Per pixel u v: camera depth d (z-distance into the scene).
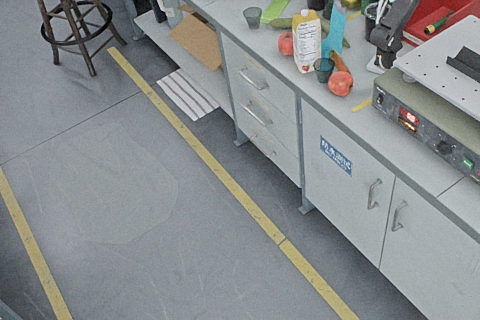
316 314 1.919
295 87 1.585
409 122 1.336
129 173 2.485
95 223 2.315
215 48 2.440
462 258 1.362
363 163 1.552
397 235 1.606
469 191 1.253
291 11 1.830
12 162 2.630
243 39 1.757
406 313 1.881
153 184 2.422
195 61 2.748
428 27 1.633
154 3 2.917
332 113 1.480
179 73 2.929
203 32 2.519
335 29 1.499
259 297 1.990
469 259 1.336
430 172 1.303
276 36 1.746
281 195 2.293
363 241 1.851
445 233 1.369
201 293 2.030
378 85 1.370
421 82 1.279
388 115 1.402
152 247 2.196
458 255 1.371
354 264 2.032
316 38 1.506
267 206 2.263
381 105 1.406
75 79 3.013
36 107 2.890
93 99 2.876
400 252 1.648
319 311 1.925
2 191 2.507
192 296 2.027
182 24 2.604
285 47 1.623
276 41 1.728
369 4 1.709
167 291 2.054
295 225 2.182
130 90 2.888
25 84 3.039
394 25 1.443
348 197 1.767
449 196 1.250
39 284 2.145
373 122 1.438
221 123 2.632
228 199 2.313
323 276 2.015
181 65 2.741
